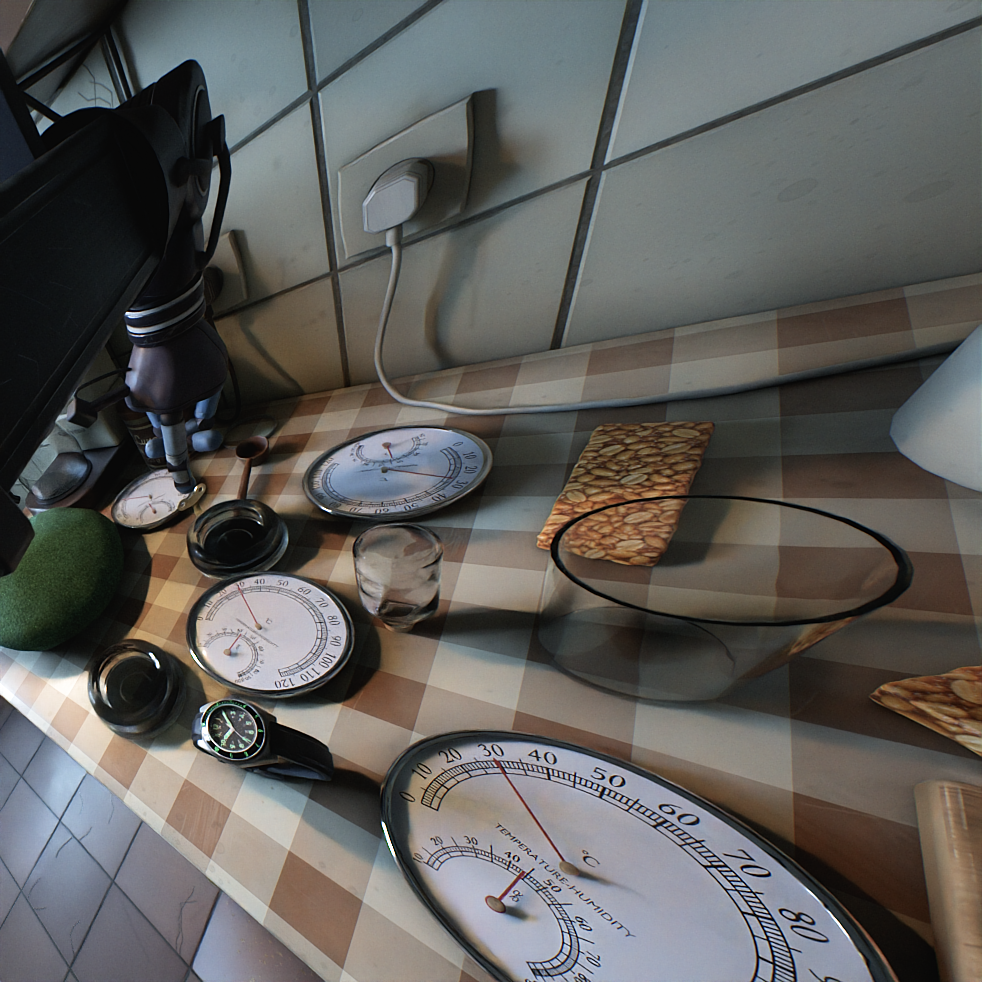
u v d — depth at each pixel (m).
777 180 0.229
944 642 0.157
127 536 0.517
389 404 0.399
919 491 0.182
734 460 0.225
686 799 0.161
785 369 0.237
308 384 0.478
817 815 0.150
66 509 0.519
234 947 0.701
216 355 0.289
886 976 0.122
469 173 0.285
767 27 0.201
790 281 0.251
